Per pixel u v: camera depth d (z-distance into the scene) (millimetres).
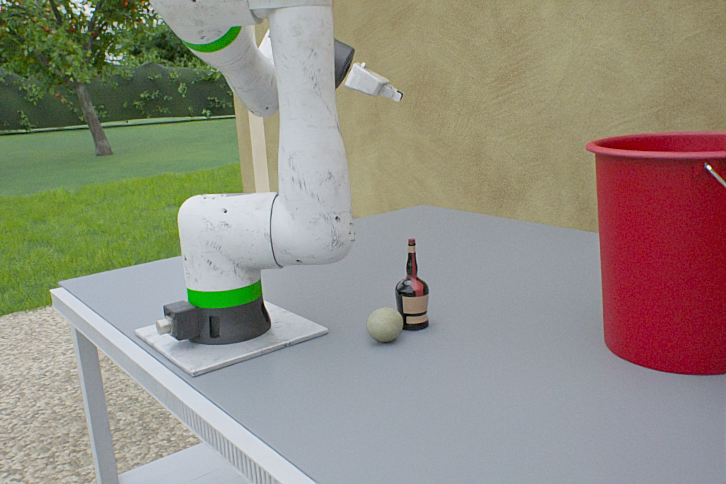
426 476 789
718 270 944
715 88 1743
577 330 1192
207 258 1168
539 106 2180
